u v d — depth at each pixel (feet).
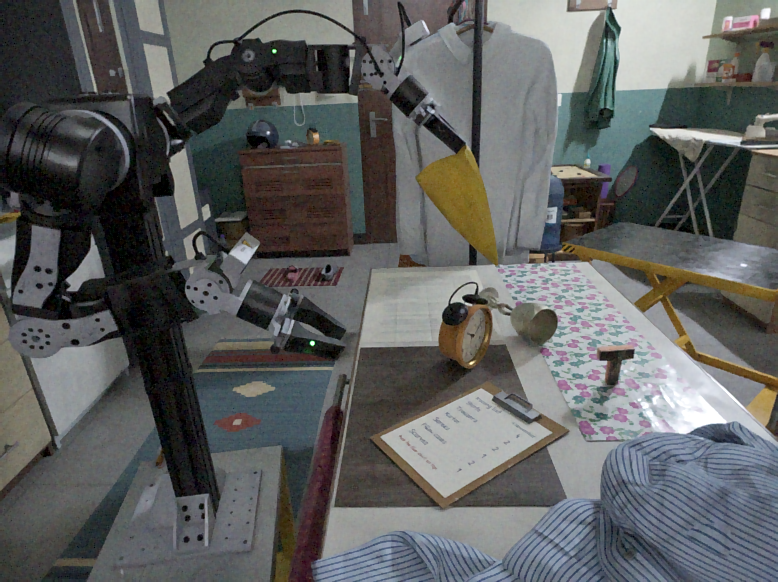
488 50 4.567
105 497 5.407
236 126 12.850
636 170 11.866
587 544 1.656
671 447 1.730
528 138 4.888
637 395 2.658
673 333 8.267
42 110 1.719
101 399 7.224
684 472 1.486
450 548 1.743
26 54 6.179
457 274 4.508
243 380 7.510
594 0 11.373
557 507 1.811
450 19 6.622
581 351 3.121
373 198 13.424
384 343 3.353
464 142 2.818
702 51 11.724
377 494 2.095
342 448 2.384
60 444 6.246
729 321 8.570
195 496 2.948
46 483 5.653
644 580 1.398
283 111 12.658
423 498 2.062
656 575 1.402
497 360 3.067
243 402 6.968
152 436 6.354
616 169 12.865
